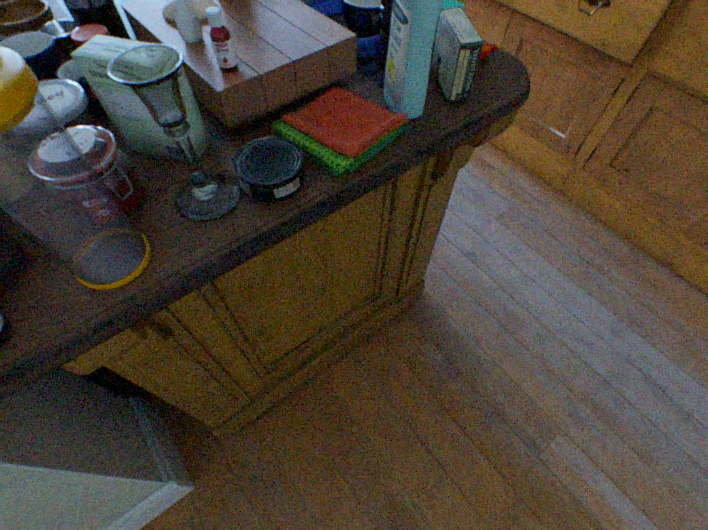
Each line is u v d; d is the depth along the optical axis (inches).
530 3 51.93
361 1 26.16
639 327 51.46
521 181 66.70
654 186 53.53
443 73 22.39
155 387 27.05
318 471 41.41
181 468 39.98
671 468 41.98
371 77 23.84
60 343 14.03
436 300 53.34
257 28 21.22
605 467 41.97
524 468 41.83
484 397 46.04
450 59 21.27
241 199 18.00
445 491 40.52
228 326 27.90
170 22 21.34
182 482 37.88
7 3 25.42
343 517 39.11
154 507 36.40
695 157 47.84
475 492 40.51
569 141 59.89
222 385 33.32
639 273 56.36
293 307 34.17
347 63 21.88
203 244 16.51
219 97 18.03
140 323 18.02
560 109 58.79
